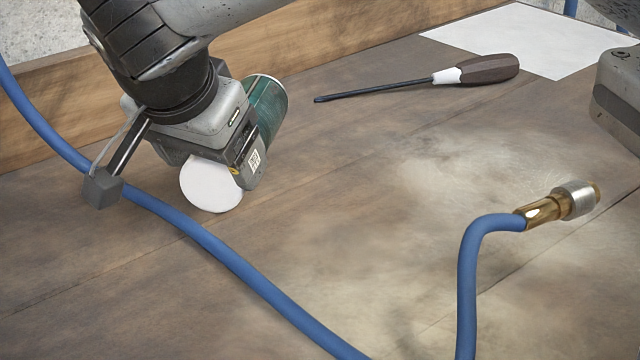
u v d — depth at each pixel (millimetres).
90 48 875
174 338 644
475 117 984
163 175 856
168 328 654
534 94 1043
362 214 800
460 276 614
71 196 818
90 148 902
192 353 630
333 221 788
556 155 908
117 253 738
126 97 708
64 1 867
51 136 813
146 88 652
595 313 678
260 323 661
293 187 845
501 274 724
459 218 797
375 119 974
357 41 1139
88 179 665
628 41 1207
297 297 690
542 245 761
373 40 1160
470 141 932
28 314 664
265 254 741
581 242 765
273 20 1021
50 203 806
